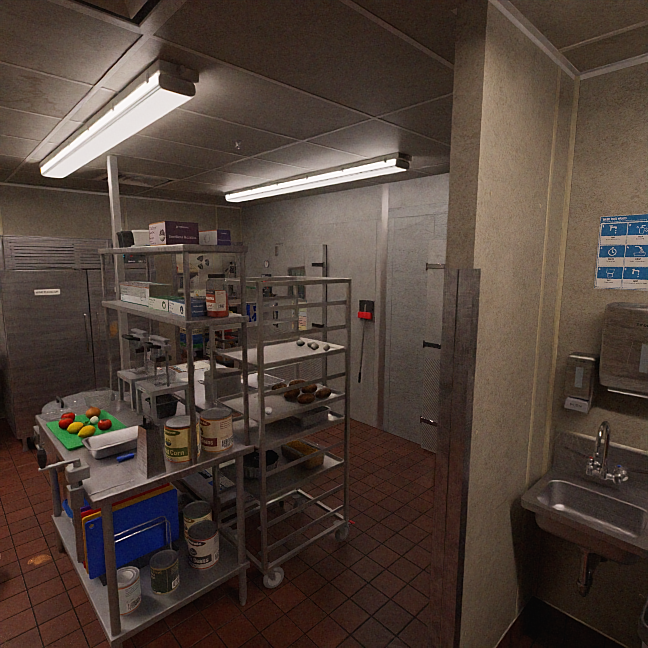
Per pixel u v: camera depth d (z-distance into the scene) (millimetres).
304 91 1917
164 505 2272
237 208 6081
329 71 1721
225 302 1936
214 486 2686
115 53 1579
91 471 1828
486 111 1272
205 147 2882
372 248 4378
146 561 2177
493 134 1318
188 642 1999
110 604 1728
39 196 4441
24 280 3748
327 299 4956
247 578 2404
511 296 1543
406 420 4269
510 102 1373
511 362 1608
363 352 4614
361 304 4509
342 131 2517
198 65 1673
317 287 4948
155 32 1431
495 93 1298
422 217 3903
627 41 1479
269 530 2832
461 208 1331
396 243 4148
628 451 1725
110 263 4252
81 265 4076
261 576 2420
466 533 1495
